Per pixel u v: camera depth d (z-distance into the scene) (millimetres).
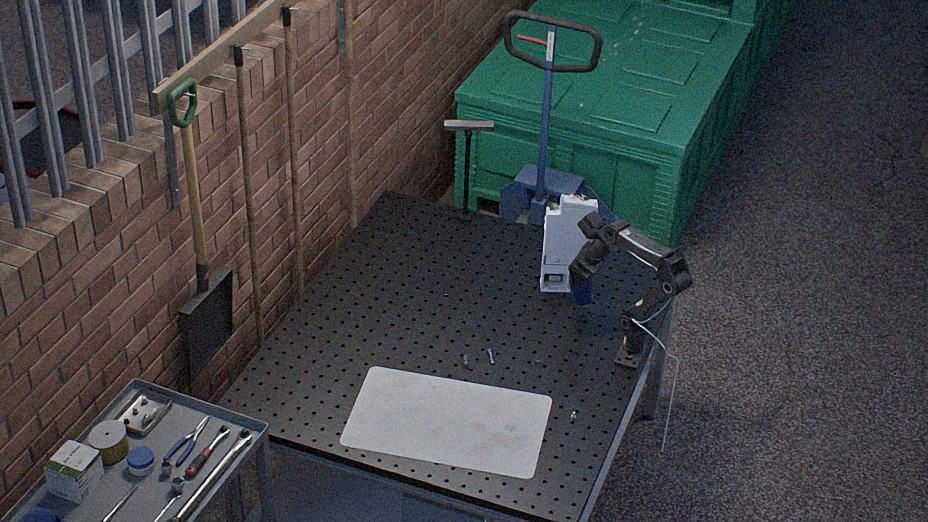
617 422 3905
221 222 4165
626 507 4587
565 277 4362
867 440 4885
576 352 4152
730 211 6060
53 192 3386
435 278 4431
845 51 7373
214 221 4121
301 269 4691
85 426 3725
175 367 4134
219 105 3955
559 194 5382
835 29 7588
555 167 5688
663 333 4677
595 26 6157
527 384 4026
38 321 3378
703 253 5793
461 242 4598
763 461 4784
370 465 3735
